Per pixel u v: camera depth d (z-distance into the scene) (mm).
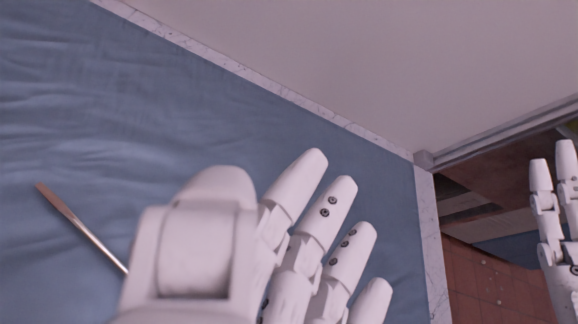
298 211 132
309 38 550
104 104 449
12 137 382
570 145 289
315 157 141
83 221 392
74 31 460
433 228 753
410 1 486
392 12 502
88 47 463
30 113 399
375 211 667
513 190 1137
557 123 638
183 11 523
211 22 536
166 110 495
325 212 143
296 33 544
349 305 558
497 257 2312
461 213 1406
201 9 518
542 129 655
